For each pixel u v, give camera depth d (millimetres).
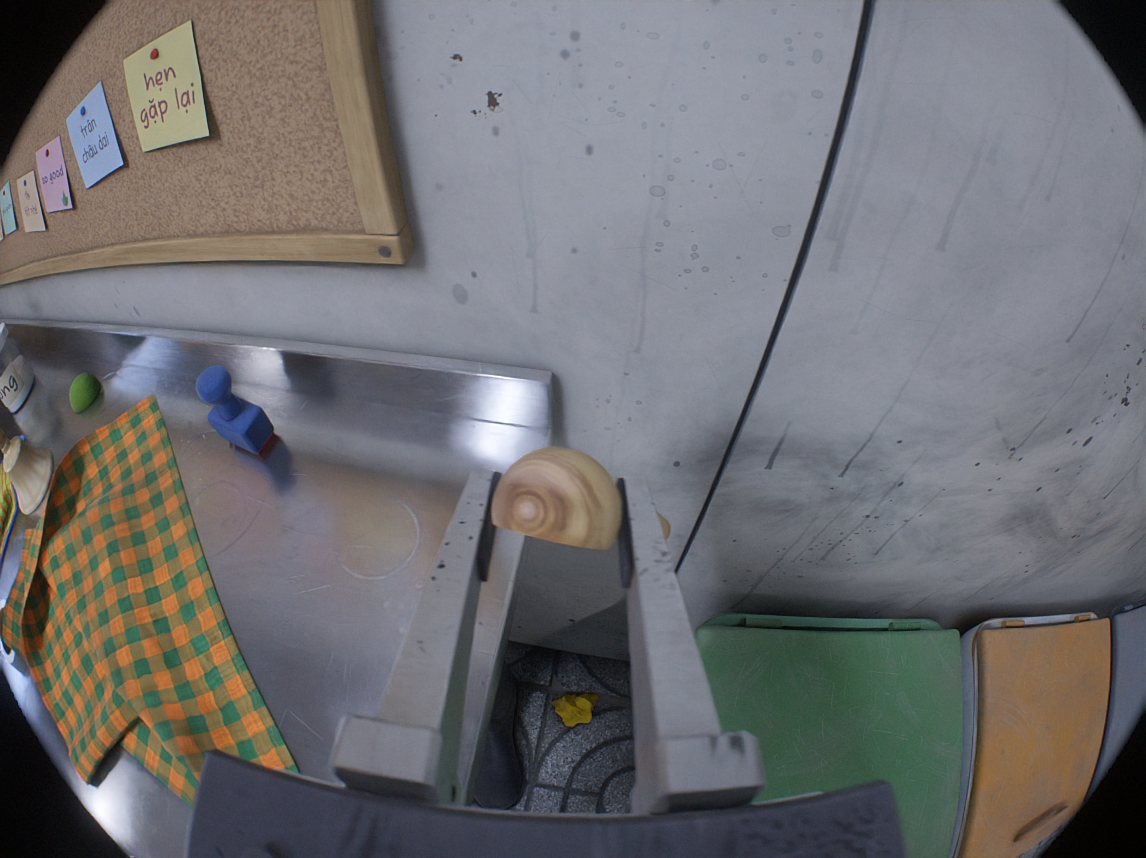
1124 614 437
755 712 445
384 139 222
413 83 206
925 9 132
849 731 425
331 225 264
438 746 69
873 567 512
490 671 277
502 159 235
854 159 200
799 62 172
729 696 457
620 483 142
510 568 316
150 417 376
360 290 318
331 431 374
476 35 185
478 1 172
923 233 219
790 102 187
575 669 1005
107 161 220
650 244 261
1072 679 404
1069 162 153
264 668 265
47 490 320
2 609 206
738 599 630
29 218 254
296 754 235
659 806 67
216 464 353
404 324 338
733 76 184
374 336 352
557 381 358
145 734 216
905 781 381
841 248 239
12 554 267
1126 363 226
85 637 236
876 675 458
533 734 921
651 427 381
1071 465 322
